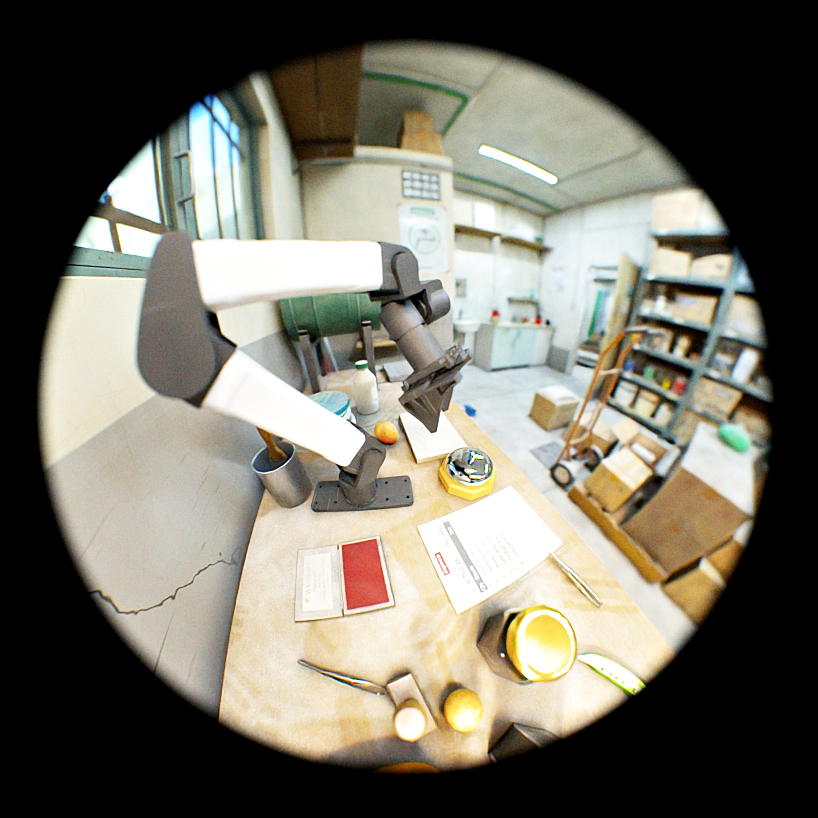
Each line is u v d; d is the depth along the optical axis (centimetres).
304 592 20.2
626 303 161.3
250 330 43.4
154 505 12.8
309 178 86.5
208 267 9.6
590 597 15.5
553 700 7.4
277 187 52.7
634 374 173.3
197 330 10.1
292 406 19.7
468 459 36.4
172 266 7.3
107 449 8.8
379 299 26.3
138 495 11.2
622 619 11.7
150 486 13.0
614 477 81.7
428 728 6.9
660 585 45.1
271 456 32.3
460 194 216.7
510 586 20.3
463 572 23.0
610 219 154.1
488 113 75.7
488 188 200.4
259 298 14.6
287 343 73.2
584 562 20.3
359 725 7.5
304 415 21.1
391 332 27.6
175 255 7.1
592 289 437.3
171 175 13.0
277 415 18.8
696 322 87.1
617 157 74.5
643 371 167.7
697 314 85.5
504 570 22.3
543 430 181.0
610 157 78.5
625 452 93.1
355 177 94.1
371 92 60.6
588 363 386.8
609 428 135.2
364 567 23.5
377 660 13.8
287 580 21.6
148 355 8.0
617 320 168.4
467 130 98.8
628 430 112.8
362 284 19.7
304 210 97.9
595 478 95.0
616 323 170.1
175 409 19.0
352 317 66.6
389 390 78.5
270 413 18.2
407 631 16.8
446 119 88.1
